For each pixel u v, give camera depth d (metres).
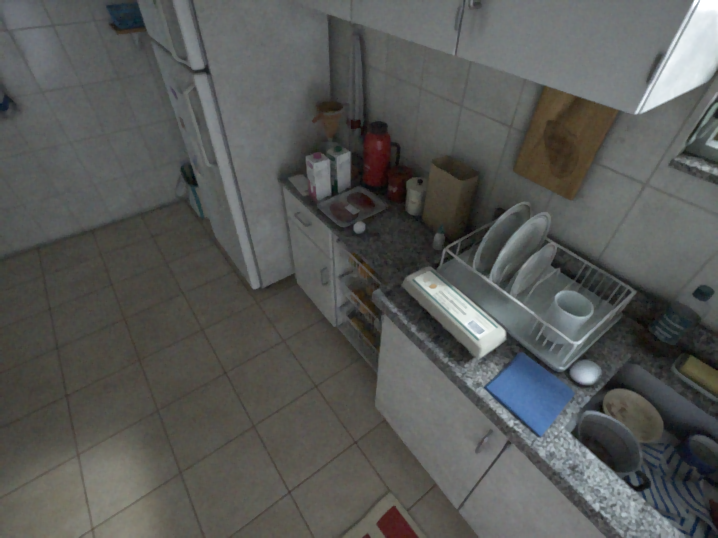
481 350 0.910
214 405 1.762
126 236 2.635
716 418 0.872
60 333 2.042
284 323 2.109
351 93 1.672
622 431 0.892
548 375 0.916
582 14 0.612
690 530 0.834
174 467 1.567
